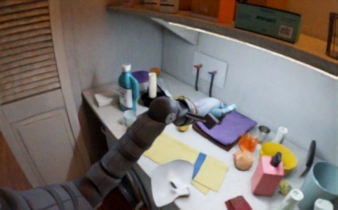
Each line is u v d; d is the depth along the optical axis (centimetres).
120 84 94.5
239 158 69.9
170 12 70.8
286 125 88.1
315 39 62.0
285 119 87.8
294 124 84.6
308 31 67.8
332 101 67.6
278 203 57.9
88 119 128.3
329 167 55.2
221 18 55.4
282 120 89.3
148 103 103.0
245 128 87.9
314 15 63.6
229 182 66.4
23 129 85.1
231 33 49.4
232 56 102.0
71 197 27.3
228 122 92.0
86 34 103.0
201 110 46.2
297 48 37.4
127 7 92.5
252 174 69.9
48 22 75.1
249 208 55.3
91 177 36.4
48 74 85.4
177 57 136.7
